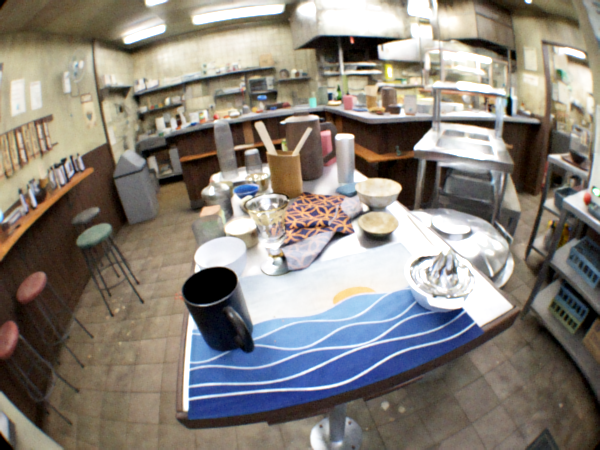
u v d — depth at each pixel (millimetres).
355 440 888
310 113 2937
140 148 3699
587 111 2804
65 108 1765
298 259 521
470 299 397
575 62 2554
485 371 1047
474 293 407
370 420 971
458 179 1539
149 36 3010
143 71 3598
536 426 627
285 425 990
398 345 346
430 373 1016
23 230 945
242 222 628
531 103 2305
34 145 1307
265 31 3802
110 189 2738
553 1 909
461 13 2115
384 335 366
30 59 983
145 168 2902
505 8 1903
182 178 4299
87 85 2151
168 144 4278
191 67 3800
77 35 1668
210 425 283
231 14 2836
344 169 844
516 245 1888
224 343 351
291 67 4185
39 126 1353
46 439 413
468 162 1123
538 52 1853
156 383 1169
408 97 1902
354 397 315
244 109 2937
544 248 1536
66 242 1748
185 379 320
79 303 1712
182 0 2037
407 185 2344
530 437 590
